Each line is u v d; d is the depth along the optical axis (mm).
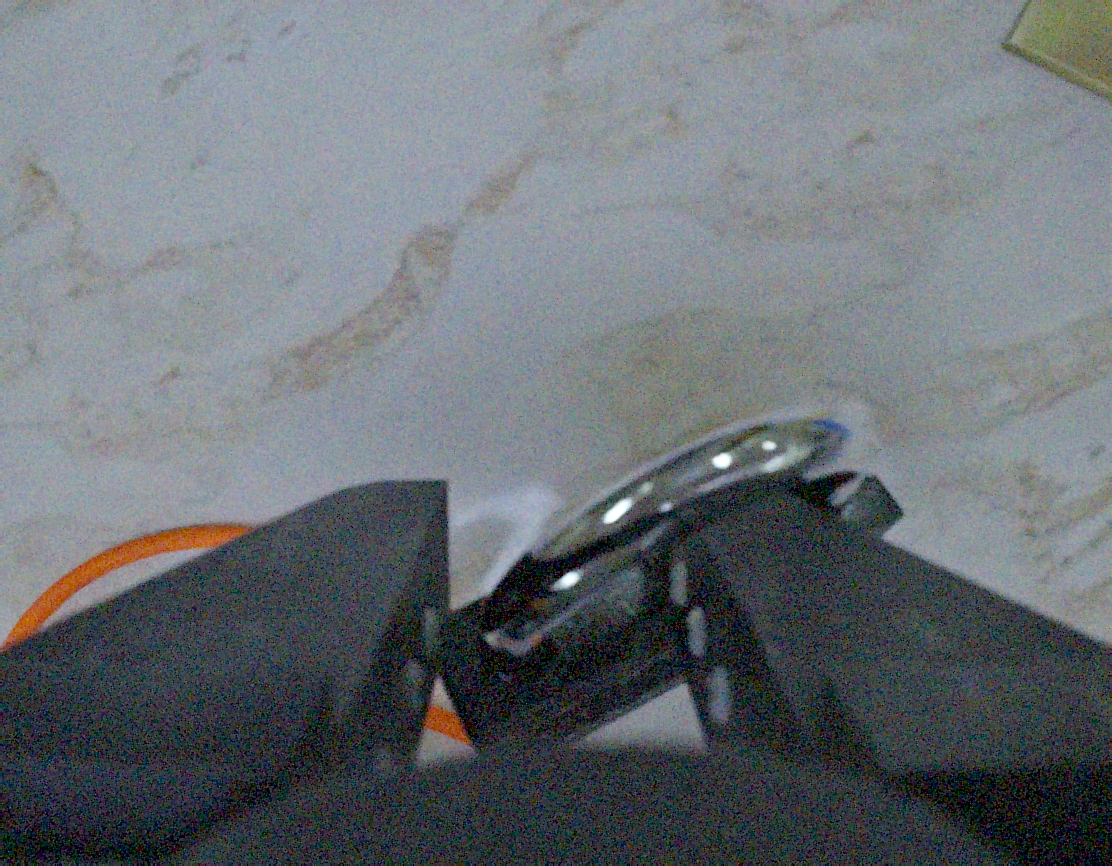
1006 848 51
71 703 55
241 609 85
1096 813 50
